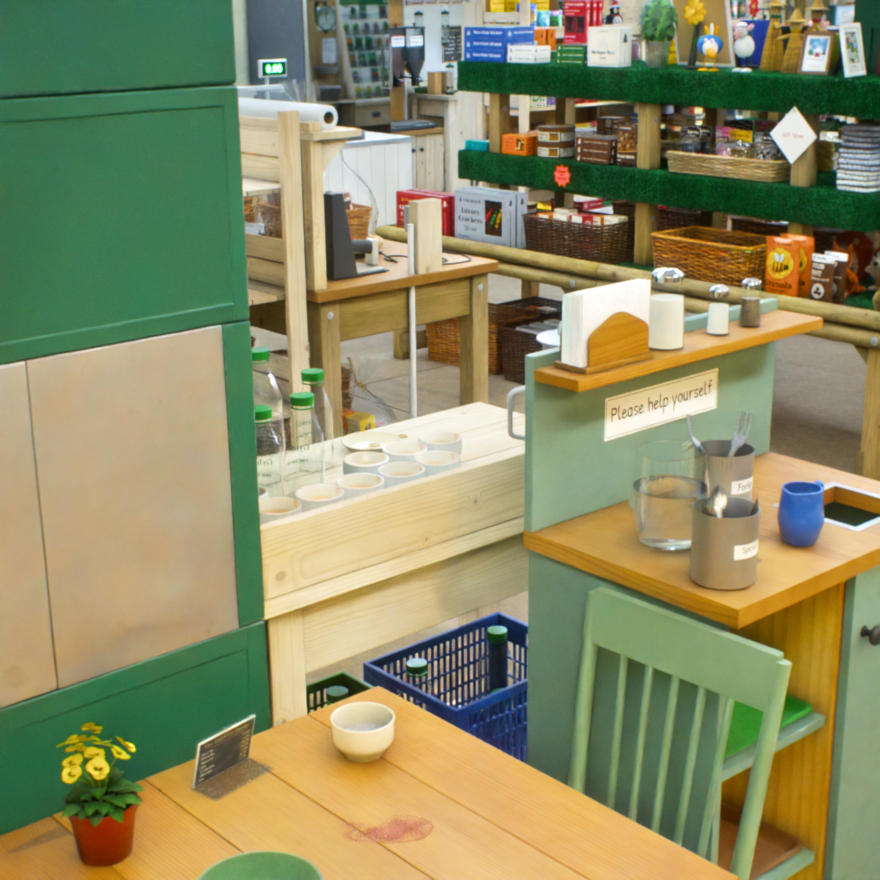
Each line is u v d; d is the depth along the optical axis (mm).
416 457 2807
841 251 5591
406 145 8926
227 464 2153
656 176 6133
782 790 2557
